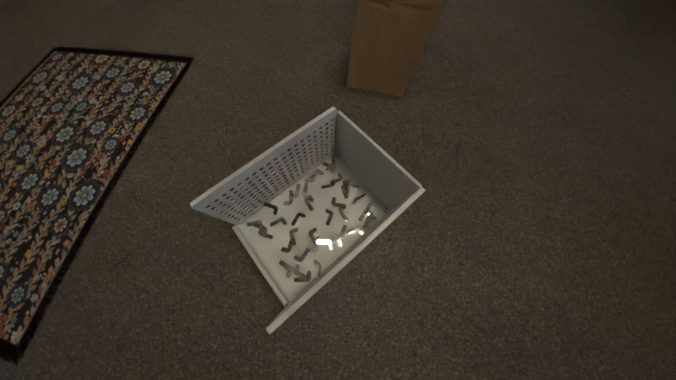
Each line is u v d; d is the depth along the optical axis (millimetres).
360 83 805
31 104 826
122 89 846
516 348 503
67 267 576
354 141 530
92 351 500
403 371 489
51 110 809
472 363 493
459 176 686
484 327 522
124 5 1106
